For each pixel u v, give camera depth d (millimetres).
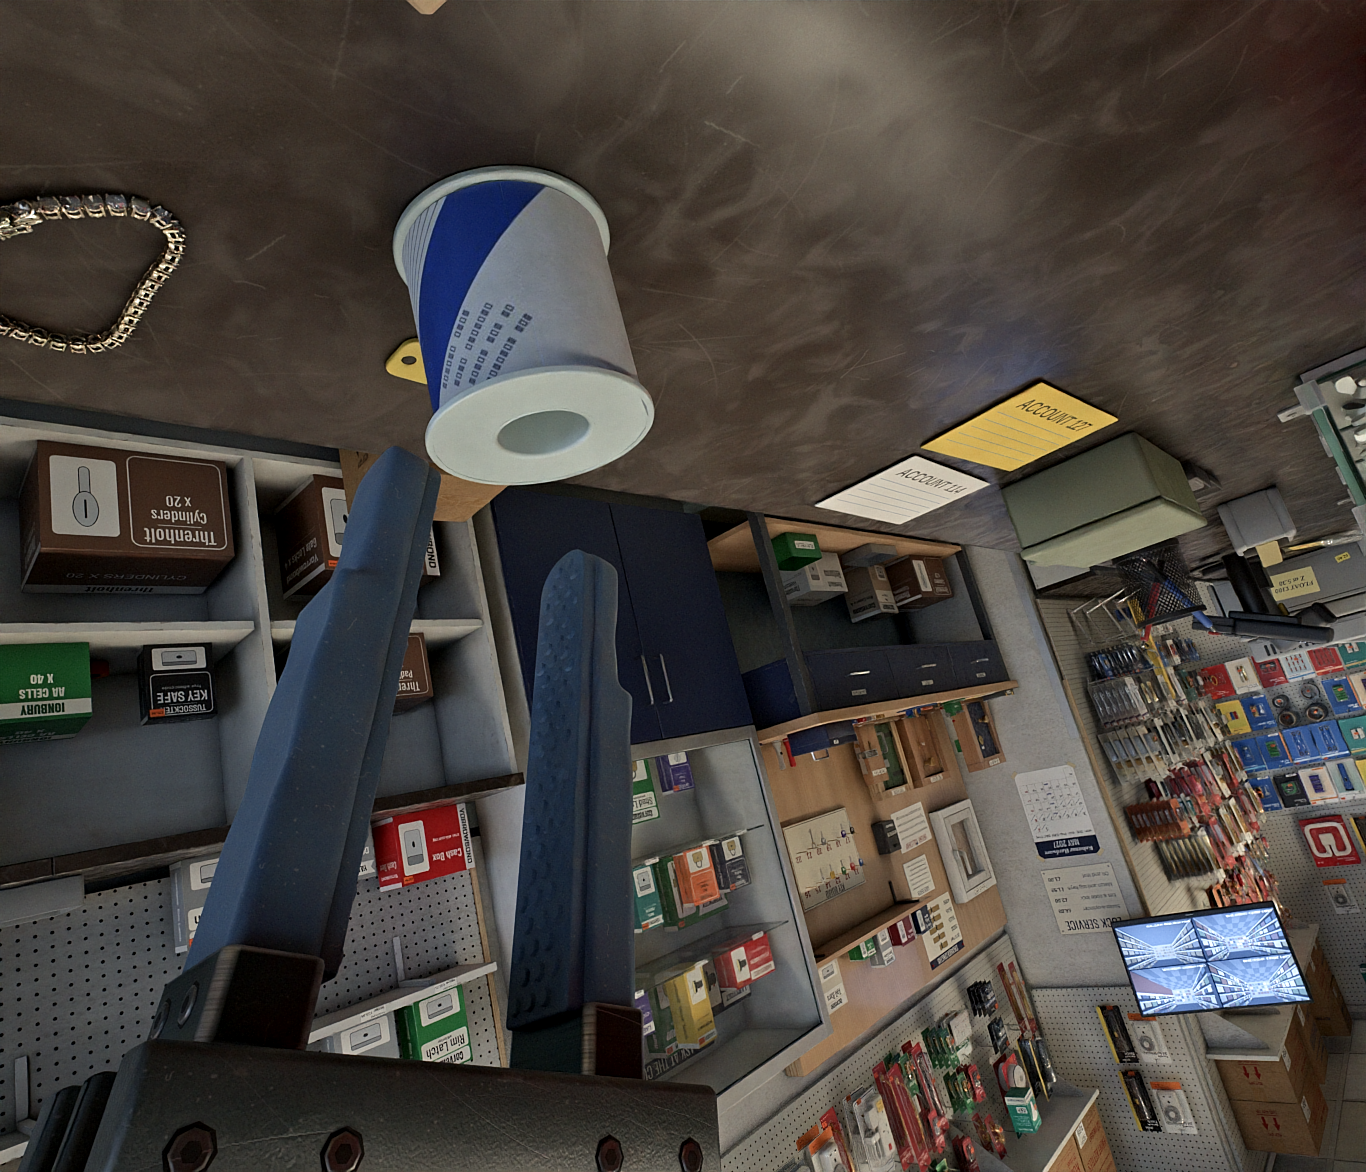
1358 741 4862
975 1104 3361
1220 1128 3447
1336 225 343
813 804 3173
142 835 1633
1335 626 1552
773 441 420
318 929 103
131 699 1699
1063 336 383
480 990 2035
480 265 201
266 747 122
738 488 474
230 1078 81
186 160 183
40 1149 91
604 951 133
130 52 158
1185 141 264
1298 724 5151
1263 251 350
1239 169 287
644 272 262
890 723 3614
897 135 230
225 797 1755
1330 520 1223
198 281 219
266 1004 93
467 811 2198
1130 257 328
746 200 241
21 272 202
